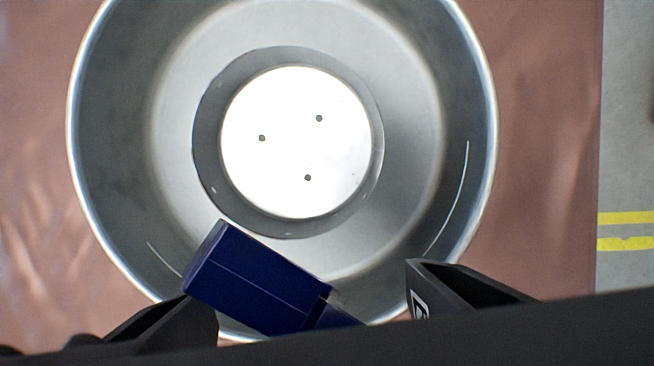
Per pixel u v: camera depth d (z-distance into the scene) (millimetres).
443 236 233
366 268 294
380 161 240
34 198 297
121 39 215
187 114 285
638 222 1158
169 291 226
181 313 76
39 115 287
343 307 247
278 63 268
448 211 243
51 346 316
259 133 285
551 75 279
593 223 295
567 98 281
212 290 74
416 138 286
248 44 277
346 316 83
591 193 292
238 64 233
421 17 225
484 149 208
